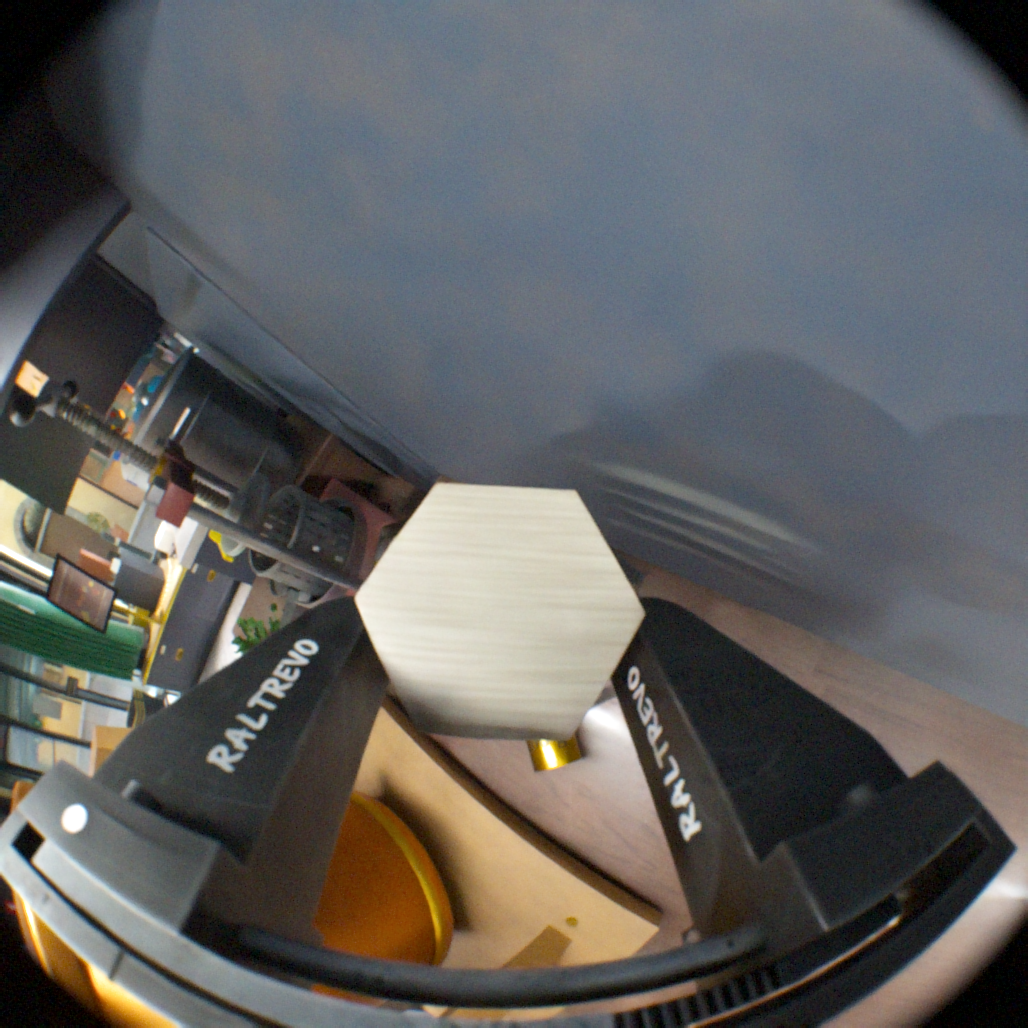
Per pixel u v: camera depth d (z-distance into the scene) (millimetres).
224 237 107
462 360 124
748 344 56
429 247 76
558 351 92
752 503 103
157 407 382
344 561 445
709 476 105
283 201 75
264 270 124
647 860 160
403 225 71
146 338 488
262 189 72
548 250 62
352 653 73
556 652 74
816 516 87
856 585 101
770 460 81
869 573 90
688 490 121
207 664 2102
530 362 103
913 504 56
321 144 52
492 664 73
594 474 156
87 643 1305
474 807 196
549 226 56
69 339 357
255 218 88
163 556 2057
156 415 388
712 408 78
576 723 70
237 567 796
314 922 84
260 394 753
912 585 77
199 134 50
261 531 448
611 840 175
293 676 61
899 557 73
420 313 107
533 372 108
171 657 1869
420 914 123
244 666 62
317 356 209
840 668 160
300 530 391
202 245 122
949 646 84
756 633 194
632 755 196
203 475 391
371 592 77
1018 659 52
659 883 150
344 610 86
